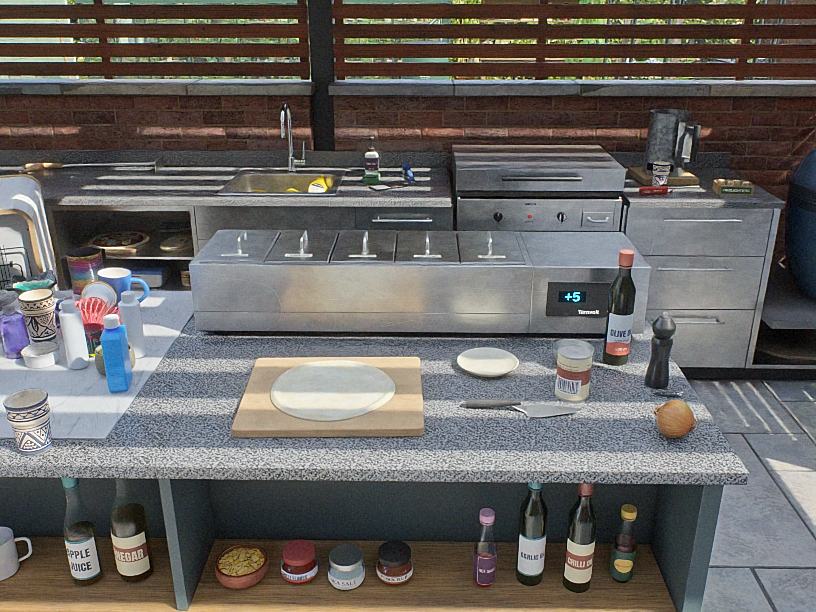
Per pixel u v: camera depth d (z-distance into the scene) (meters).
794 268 3.670
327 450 1.565
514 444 1.586
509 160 3.544
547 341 2.047
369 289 2.008
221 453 1.555
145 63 3.972
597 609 1.706
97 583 1.781
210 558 1.859
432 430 1.636
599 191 3.419
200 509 1.792
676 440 1.600
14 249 2.656
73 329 1.847
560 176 3.347
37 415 1.519
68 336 1.850
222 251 2.072
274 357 1.959
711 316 3.615
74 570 1.750
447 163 4.048
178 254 3.596
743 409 3.553
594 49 3.906
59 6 3.876
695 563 1.616
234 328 2.057
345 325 2.048
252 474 1.517
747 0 3.827
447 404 1.738
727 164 4.000
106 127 4.011
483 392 1.789
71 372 1.876
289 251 2.072
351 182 3.714
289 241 2.153
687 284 3.557
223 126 3.999
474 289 2.003
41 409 1.524
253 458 1.539
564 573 1.758
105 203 3.431
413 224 3.473
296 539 1.923
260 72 3.979
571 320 2.031
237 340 2.053
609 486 1.847
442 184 3.676
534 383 1.830
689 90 3.858
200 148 4.044
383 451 1.562
